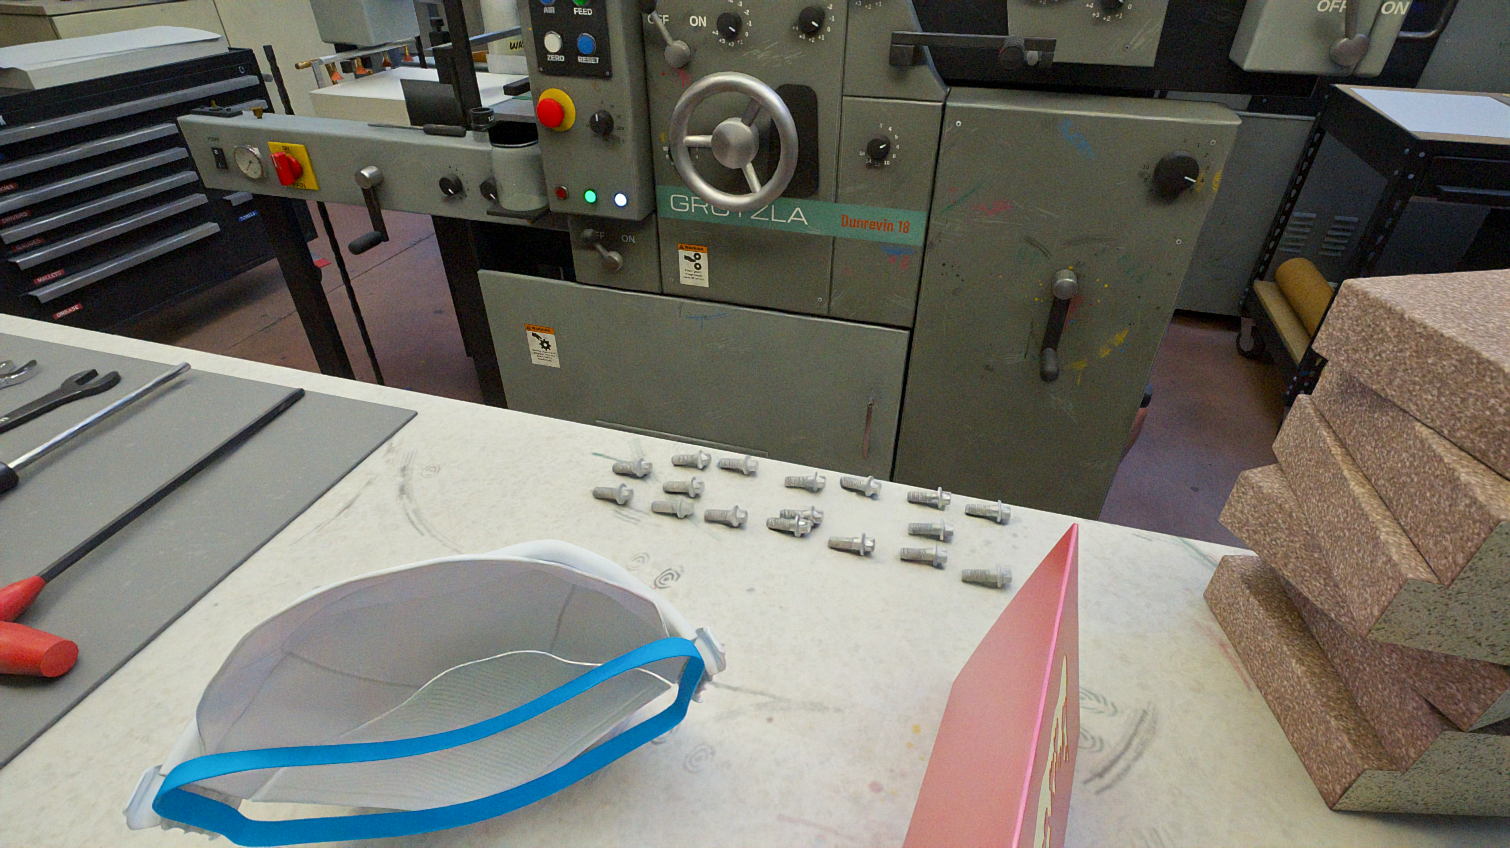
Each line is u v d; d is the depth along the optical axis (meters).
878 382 1.219
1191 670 0.313
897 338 1.165
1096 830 0.259
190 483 0.406
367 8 1.452
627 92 1.025
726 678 0.309
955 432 1.229
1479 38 1.950
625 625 0.274
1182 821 0.261
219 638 0.325
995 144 0.969
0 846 0.253
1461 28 1.950
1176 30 0.937
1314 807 0.265
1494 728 0.232
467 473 0.418
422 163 1.268
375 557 0.365
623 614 0.270
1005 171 0.984
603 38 0.988
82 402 0.470
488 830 0.258
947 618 0.335
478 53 1.831
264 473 0.413
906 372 1.319
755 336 1.240
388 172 1.299
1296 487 0.279
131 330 2.523
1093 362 1.093
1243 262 2.400
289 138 1.321
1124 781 0.273
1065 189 0.975
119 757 0.280
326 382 0.496
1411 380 0.228
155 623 0.328
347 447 0.433
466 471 0.420
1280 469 0.294
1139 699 0.301
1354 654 0.271
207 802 0.216
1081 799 0.268
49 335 0.548
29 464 0.411
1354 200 2.218
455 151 1.236
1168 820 0.262
